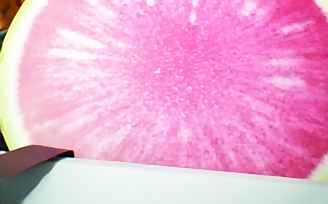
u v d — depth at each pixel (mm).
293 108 119
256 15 129
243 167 113
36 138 117
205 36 126
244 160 114
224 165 114
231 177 83
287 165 113
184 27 128
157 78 122
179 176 82
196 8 130
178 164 114
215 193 77
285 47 125
